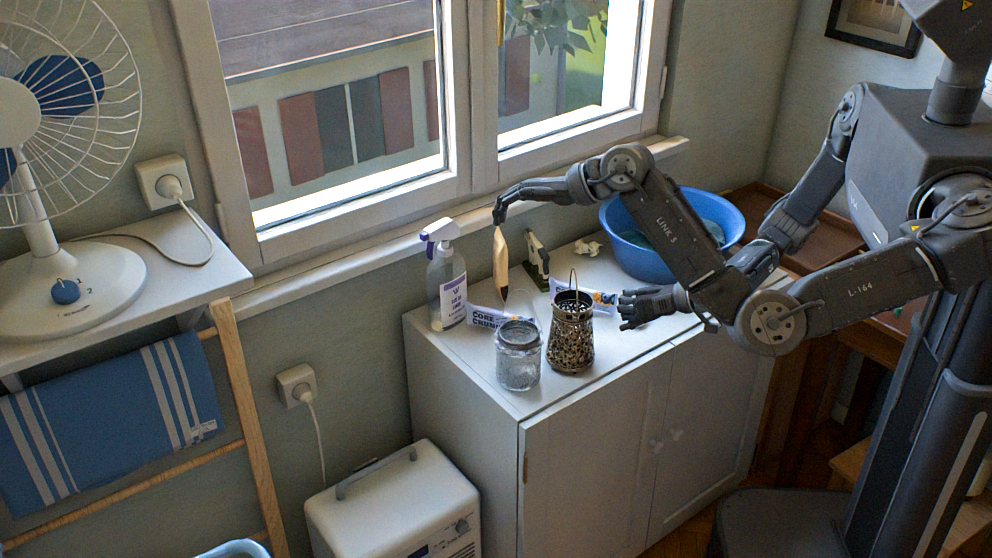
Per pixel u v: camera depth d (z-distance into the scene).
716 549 1.917
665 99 2.048
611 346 1.678
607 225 1.871
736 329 1.096
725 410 2.006
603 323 1.744
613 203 1.971
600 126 1.932
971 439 1.447
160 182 1.277
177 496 1.641
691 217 1.133
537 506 1.642
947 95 1.191
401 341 1.831
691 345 1.731
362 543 1.585
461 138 1.684
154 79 1.246
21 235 1.232
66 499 1.489
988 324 1.330
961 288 1.080
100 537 1.573
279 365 1.647
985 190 1.088
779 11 2.134
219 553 0.574
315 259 1.613
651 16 1.871
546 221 1.948
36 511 1.463
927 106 1.278
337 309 1.673
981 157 1.127
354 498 1.678
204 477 1.662
